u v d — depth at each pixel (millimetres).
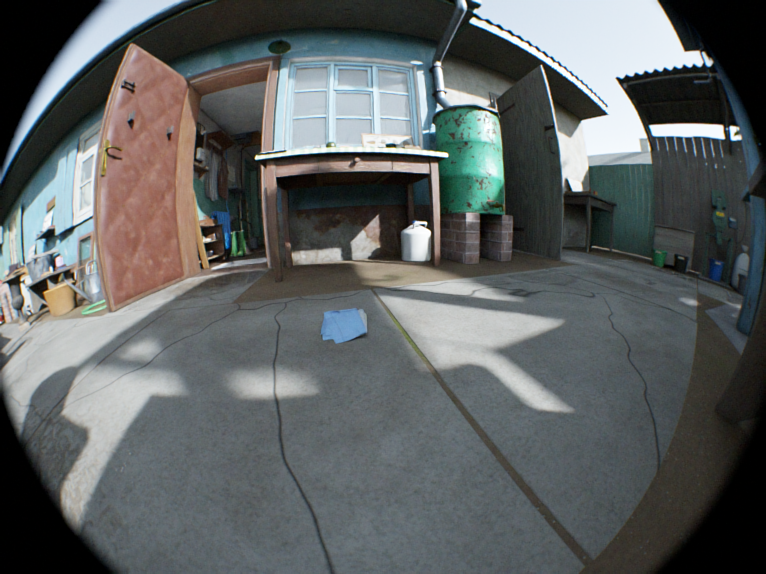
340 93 1565
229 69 1126
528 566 67
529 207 1891
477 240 1518
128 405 225
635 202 1947
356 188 1765
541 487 161
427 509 172
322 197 1714
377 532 145
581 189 2553
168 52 673
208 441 233
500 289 950
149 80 551
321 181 1425
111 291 695
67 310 572
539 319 626
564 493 138
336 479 216
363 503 184
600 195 2590
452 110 1330
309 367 468
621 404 228
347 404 361
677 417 117
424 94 1646
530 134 1606
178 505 107
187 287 1226
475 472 213
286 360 491
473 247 1523
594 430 209
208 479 169
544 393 327
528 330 568
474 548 111
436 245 1457
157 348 465
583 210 2789
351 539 135
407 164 1287
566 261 1598
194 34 663
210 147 2287
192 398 316
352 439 285
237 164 3470
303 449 260
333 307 829
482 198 1446
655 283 837
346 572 93
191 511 109
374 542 133
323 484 207
